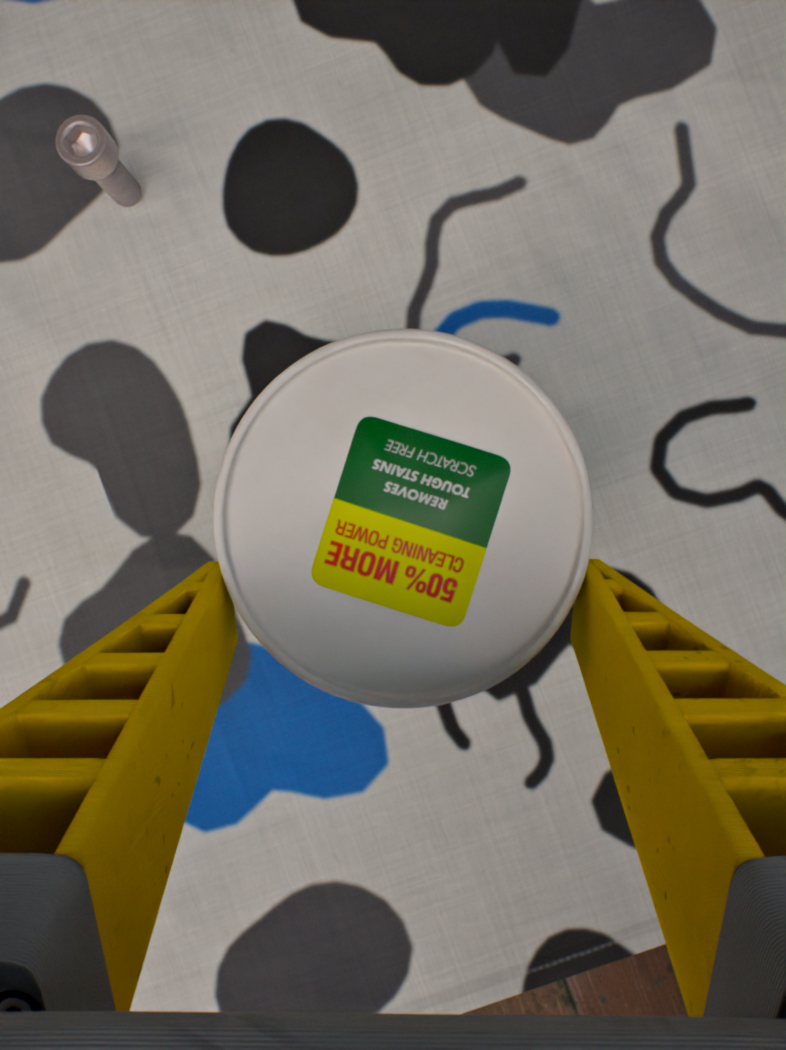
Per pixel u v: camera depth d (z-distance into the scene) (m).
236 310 0.324
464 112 0.321
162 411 0.326
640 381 0.317
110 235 0.327
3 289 0.329
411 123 0.322
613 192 0.318
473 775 0.319
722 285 0.316
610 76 0.318
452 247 0.321
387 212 0.322
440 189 0.321
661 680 0.109
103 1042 0.059
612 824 0.317
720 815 0.084
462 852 0.320
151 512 0.326
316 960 0.322
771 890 0.076
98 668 0.117
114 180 0.302
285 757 0.323
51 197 0.328
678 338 0.316
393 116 0.322
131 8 0.327
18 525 0.328
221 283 0.325
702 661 0.115
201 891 0.324
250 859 0.323
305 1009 0.322
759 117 0.315
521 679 0.319
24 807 0.095
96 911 0.085
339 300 0.323
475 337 0.320
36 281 0.328
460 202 0.321
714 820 0.085
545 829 0.318
